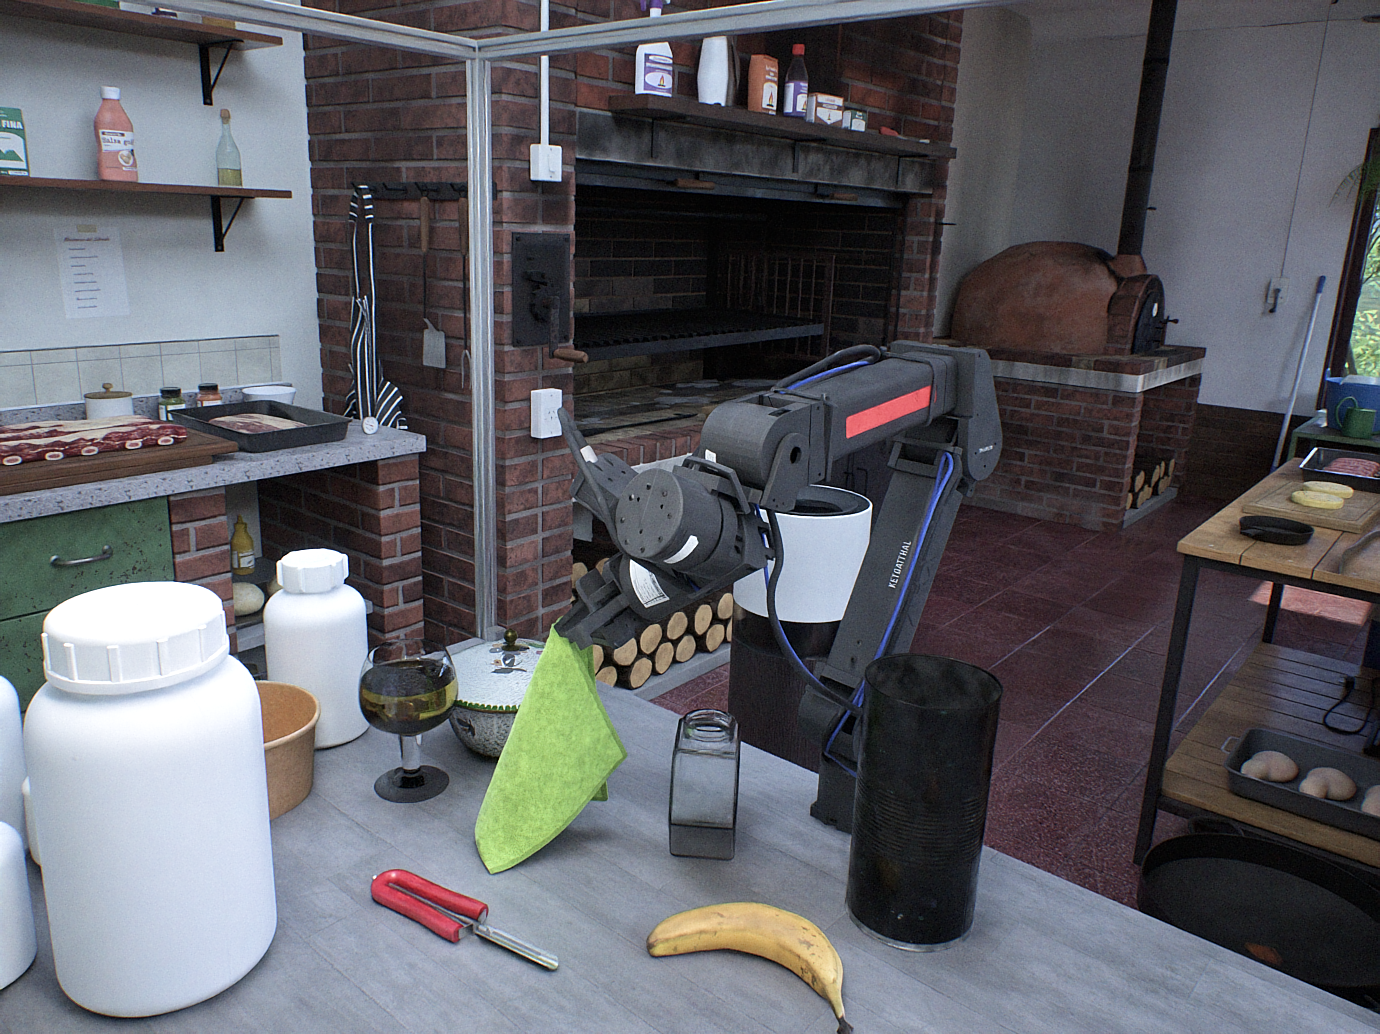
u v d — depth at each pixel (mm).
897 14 841
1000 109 6168
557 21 2463
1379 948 1892
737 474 752
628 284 3890
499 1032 697
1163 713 2395
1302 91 5506
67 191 2453
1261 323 5821
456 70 2461
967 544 5043
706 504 706
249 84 2733
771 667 1861
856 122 3392
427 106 2546
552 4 2446
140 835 655
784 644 786
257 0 969
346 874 857
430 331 2641
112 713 645
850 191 3815
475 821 939
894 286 4225
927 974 766
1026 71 6342
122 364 2614
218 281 2770
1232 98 5713
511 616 2723
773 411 744
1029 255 5644
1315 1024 731
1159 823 2681
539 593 2793
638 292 3941
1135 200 5483
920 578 917
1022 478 5567
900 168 3807
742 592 1882
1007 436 5571
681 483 696
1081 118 6221
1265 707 2907
